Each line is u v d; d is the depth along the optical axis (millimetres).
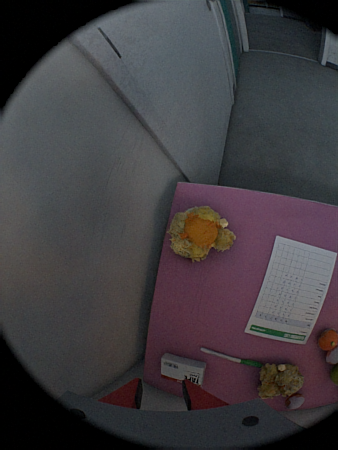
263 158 1116
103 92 187
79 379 172
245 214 344
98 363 241
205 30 422
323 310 267
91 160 215
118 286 324
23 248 123
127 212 329
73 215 202
